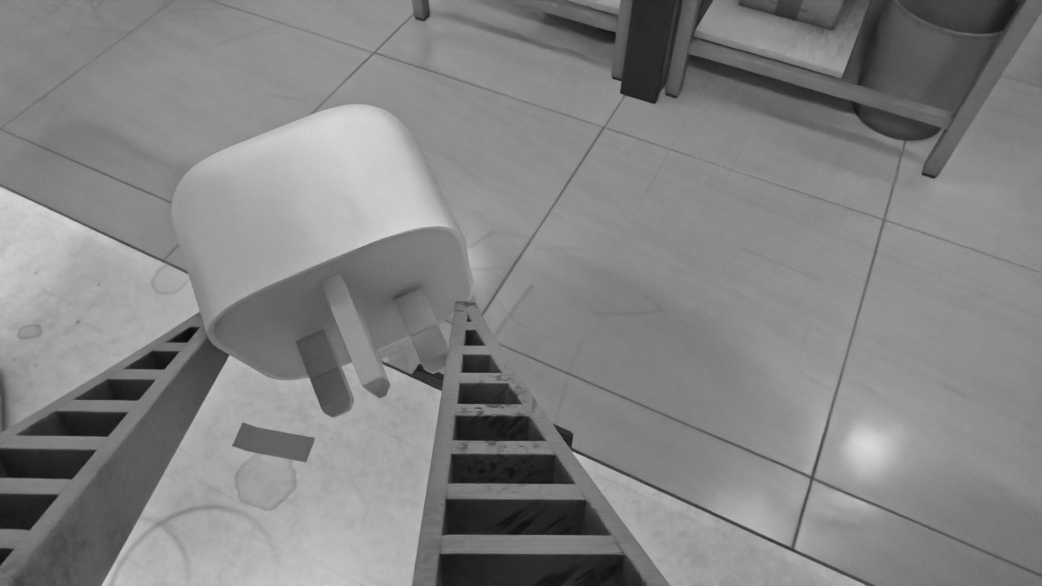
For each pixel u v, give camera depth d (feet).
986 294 4.339
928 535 3.487
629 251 4.538
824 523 3.526
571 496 0.314
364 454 1.070
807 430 3.817
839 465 3.703
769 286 4.375
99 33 5.916
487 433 0.375
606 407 3.898
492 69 5.612
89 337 1.191
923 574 3.379
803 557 0.981
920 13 5.070
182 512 1.017
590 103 5.374
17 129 5.231
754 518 3.539
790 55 4.858
